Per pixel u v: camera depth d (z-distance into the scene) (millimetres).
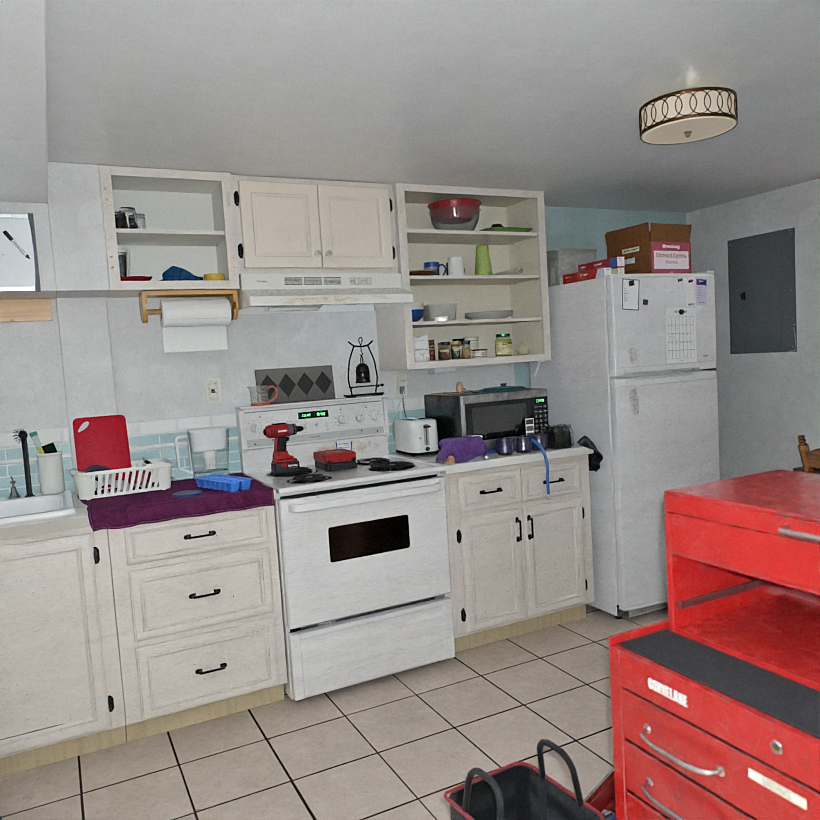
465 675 3163
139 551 2677
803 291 4005
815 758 957
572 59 2070
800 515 1084
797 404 4098
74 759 2665
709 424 3812
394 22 1775
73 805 2378
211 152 2746
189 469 3326
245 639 2871
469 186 3562
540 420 3685
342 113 2403
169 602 2733
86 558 2589
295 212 3183
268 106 2297
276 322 3490
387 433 3686
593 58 2072
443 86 2217
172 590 2736
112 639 2658
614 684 1303
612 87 2314
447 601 3231
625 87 2321
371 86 2181
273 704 3001
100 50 1830
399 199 3395
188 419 3313
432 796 2308
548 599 3544
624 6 1765
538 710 2817
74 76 1978
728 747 1083
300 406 3496
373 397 3615
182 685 2768
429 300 3854
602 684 3001
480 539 3350
